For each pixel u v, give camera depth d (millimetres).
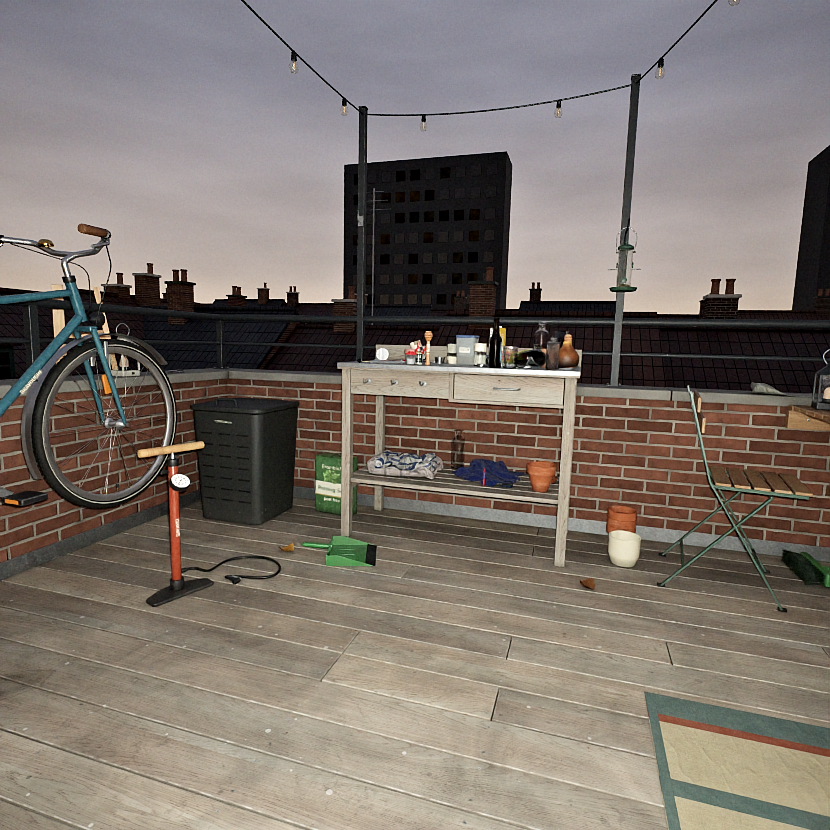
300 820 1101
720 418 2605
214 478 2866
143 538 2620
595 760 1281
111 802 1133
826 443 2485
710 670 1653
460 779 1215
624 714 1444
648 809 1148
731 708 1479
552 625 1896
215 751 1280
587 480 2828
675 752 1306
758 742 1346
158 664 1615
